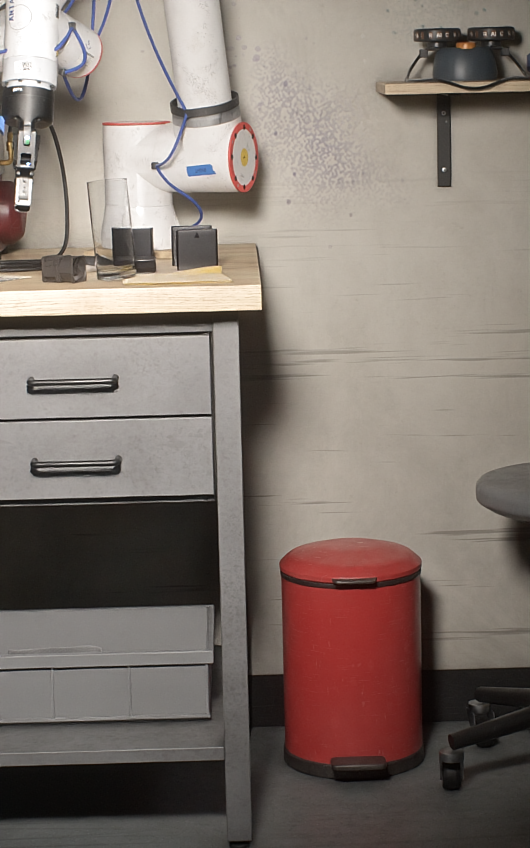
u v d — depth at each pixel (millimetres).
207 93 3637
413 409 4037
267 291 3996
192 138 3658
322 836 3552
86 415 3381
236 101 3667
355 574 3763
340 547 3847
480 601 4099
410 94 3942
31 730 3580
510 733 3753
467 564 4087
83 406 3379
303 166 3960
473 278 3999
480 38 3816
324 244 3984
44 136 3943
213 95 3642
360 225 3980
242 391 4026
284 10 3914
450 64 3806
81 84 3929
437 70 3825
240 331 4007
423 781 3804
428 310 4007
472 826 3581
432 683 4122
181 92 3651
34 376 3369
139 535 4067
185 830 3595
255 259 3673
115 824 3630
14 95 3182
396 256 3990
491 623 4107
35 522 4059
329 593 3773
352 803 3703
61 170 3724
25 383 3371
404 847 3495
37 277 3469
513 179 3971
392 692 3815
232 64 3928
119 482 3399
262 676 4114
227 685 3456
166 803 3725
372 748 3816
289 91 3938
